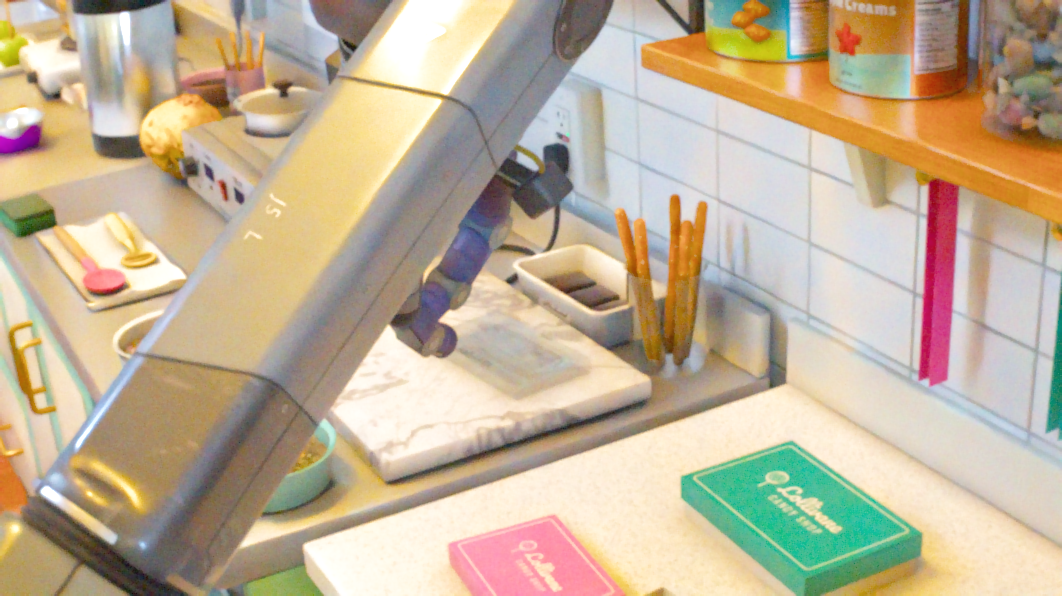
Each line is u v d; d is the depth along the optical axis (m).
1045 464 1.227
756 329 1.540
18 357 2.145
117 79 2.363
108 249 2.026
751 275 1.577
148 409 0.526
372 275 0.553
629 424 1.495
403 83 0.562
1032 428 1.246
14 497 3.187
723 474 1.308
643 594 1.156
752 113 1.501
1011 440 1.261
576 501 1.362
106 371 1.676
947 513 1.297
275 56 2.700
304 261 0.539
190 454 0.516
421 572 1.270
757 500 1.264
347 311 0.549
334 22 0.657
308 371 0.543
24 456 2.765
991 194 0.957
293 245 0.543
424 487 1.402
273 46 2.792
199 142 2.120
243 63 2.621
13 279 2.225
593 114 1.763
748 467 1.316
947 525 1.279
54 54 2.882
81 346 1.743
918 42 1.081
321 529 1.357
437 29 0.569
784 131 1.461
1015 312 1.232
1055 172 0.939
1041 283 1.197
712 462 1.411
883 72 1.097
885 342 1.402
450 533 1.325
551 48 0.592
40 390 2.179
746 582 1.225
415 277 0.585
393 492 1.396
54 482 0.517
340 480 1.422
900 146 1.027
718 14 1.232
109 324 1.798
